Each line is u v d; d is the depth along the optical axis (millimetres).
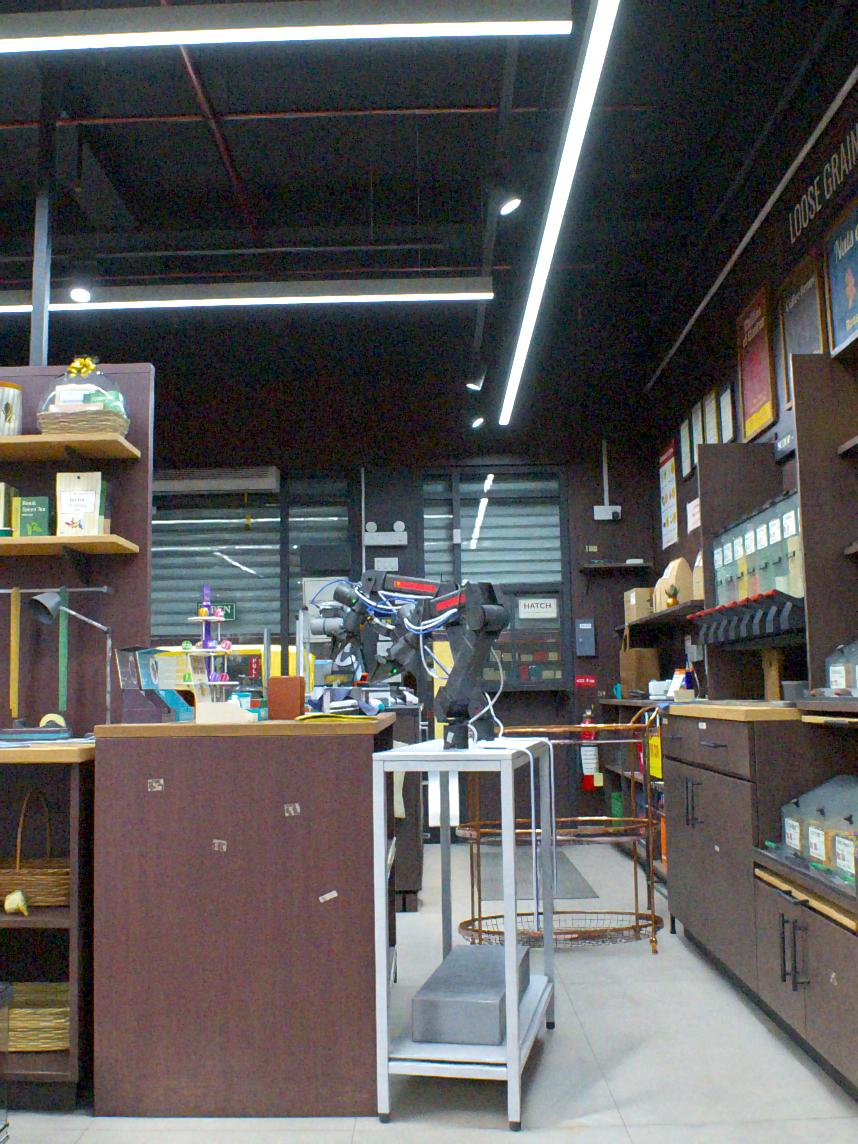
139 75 4753
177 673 7123
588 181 5868
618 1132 2323
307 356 7290
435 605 2703
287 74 4782
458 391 7250
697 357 5837
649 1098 2518
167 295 4465
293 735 2546
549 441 7204
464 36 4521
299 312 7326
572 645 7077
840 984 2384
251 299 4463
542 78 4850
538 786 7006
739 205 4960
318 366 7281
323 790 2529
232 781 2533
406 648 2790
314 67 4732
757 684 4304
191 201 5915
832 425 3205
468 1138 2312
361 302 7329
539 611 7151
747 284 4876
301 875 2507
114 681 3113
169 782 2535
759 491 4394
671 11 4356
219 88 4880
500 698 7075
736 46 4604
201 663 2704
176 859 2514
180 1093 2452
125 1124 2405
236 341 7308
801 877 2630
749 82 4736
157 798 2531
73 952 2492
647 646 7040
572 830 3879
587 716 6901
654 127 5294
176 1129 2377
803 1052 2801
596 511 7107
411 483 7181
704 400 5640
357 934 2490
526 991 2925
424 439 7215
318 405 7250
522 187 5902
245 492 7212
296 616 6726
